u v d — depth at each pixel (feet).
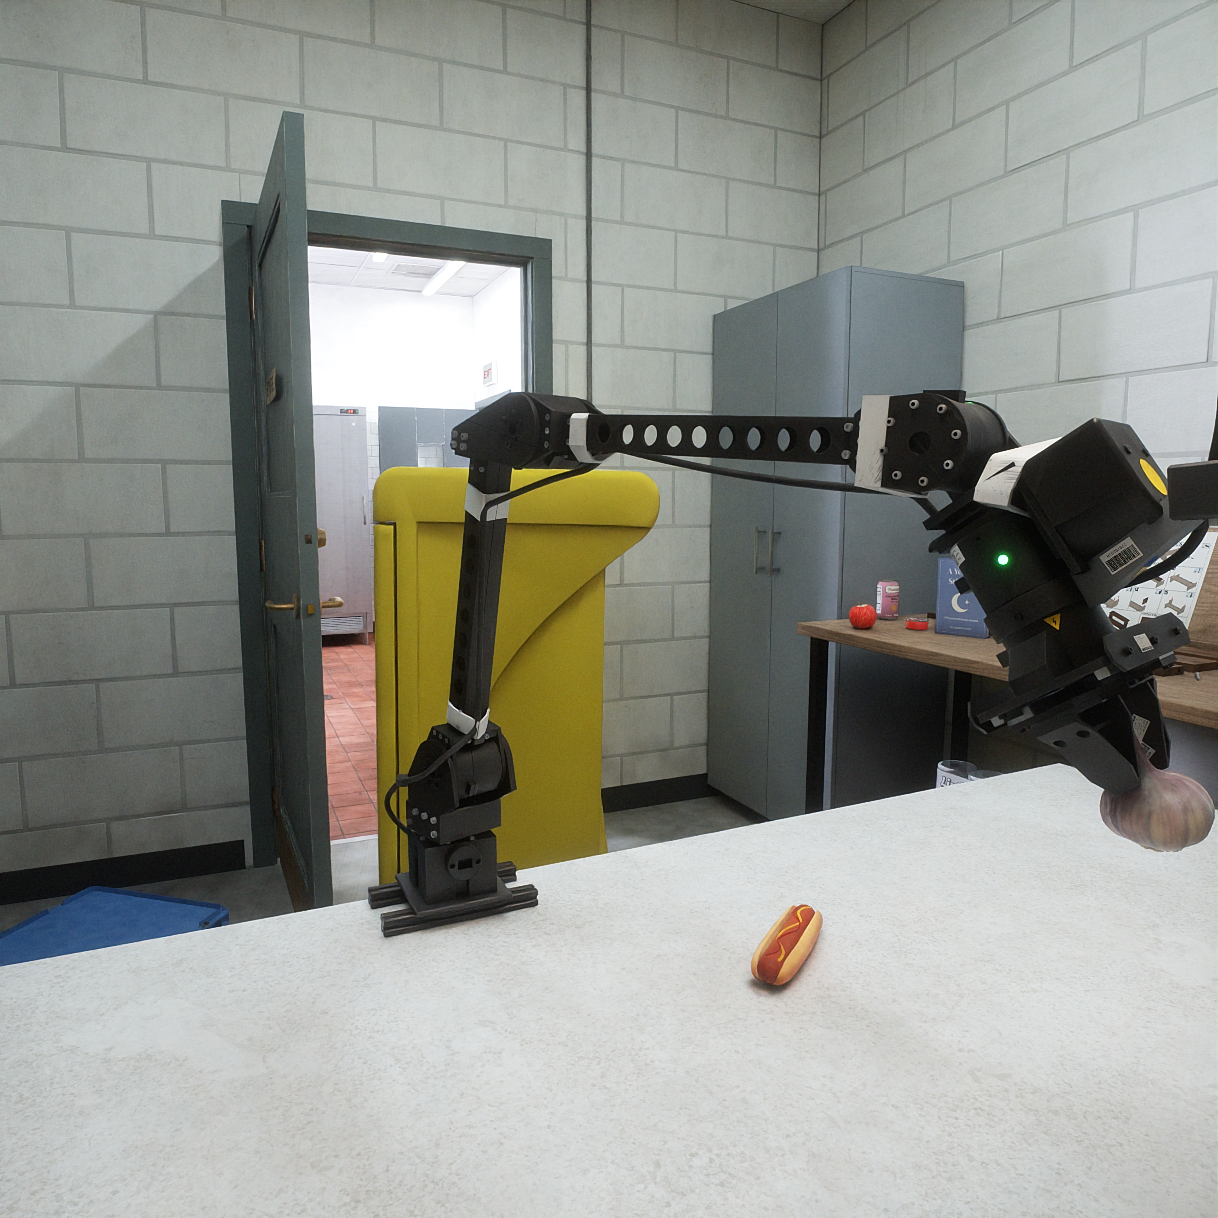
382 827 7.178
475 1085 2.309
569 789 7.304
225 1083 2.307
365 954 2.985
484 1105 2.231
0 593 8.320
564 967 2.906
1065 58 8.141
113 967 2.883
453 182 9.628
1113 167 7.777
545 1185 1.964
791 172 11.360
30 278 8.131
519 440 2.600
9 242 8.030
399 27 9.211
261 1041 2.492
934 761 9.929
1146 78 7.438
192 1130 2.128
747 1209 1.893
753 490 10.428
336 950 3.011
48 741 8.624
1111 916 3.234
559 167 10.098
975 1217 1.862
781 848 3.905
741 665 10.862
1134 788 1.517
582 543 6.998
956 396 1.737
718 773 11.500
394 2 9.161
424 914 3.121
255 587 9.211
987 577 1.666
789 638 9.913
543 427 2.557
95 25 8.103
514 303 23.239
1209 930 3.114
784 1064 2.395
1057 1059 2.399
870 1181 1.970
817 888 3.498
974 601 7.639
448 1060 2.414
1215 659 6.324
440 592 7.006
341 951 3.004
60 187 8.145
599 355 10.557
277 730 9.082
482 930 3.158
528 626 7.064
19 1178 1.958
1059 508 1.549
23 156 7.995
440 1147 2.082
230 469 9.037
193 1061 2.397
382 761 7.109
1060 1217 1.856
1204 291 7.111
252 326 9.103
